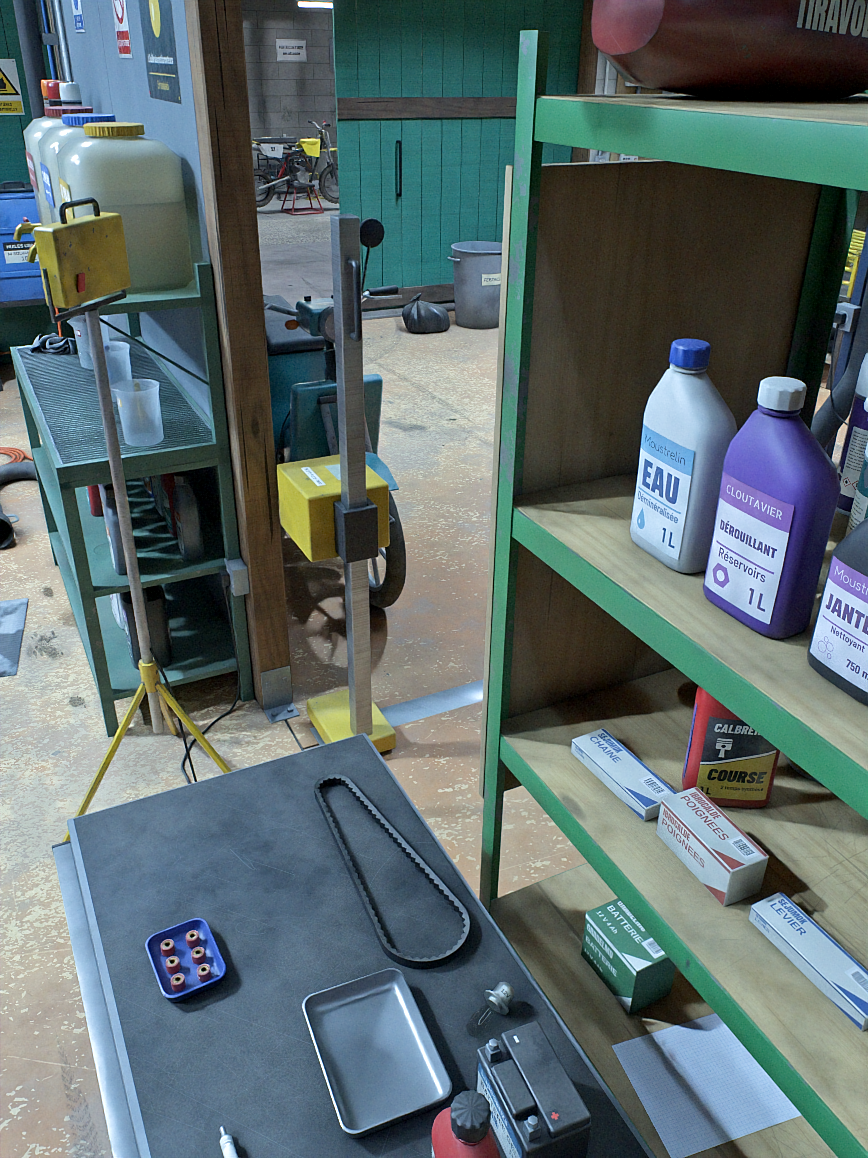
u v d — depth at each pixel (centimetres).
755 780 121.1
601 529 113.8
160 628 276.7
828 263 128.8
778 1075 94.3
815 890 111.9
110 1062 105.1
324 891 123.6
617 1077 130.3
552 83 704.5
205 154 216.8
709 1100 127.6
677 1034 136.2
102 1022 109.4
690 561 102.9
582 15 692.2
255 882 124.7
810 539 87.3
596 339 118.2
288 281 823.3
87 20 312.4
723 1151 121.7
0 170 550.6
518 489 122.5
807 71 90.9
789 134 69.9
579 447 124.6
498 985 108.2
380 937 115.6
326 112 1343.8
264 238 1009.3
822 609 85.2
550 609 135.1
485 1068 95.2
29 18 367.5
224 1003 108.8
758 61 88.1
